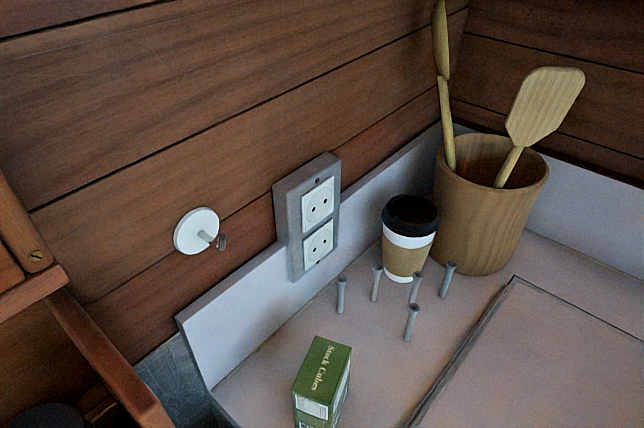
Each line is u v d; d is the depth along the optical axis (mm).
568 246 567
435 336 468
